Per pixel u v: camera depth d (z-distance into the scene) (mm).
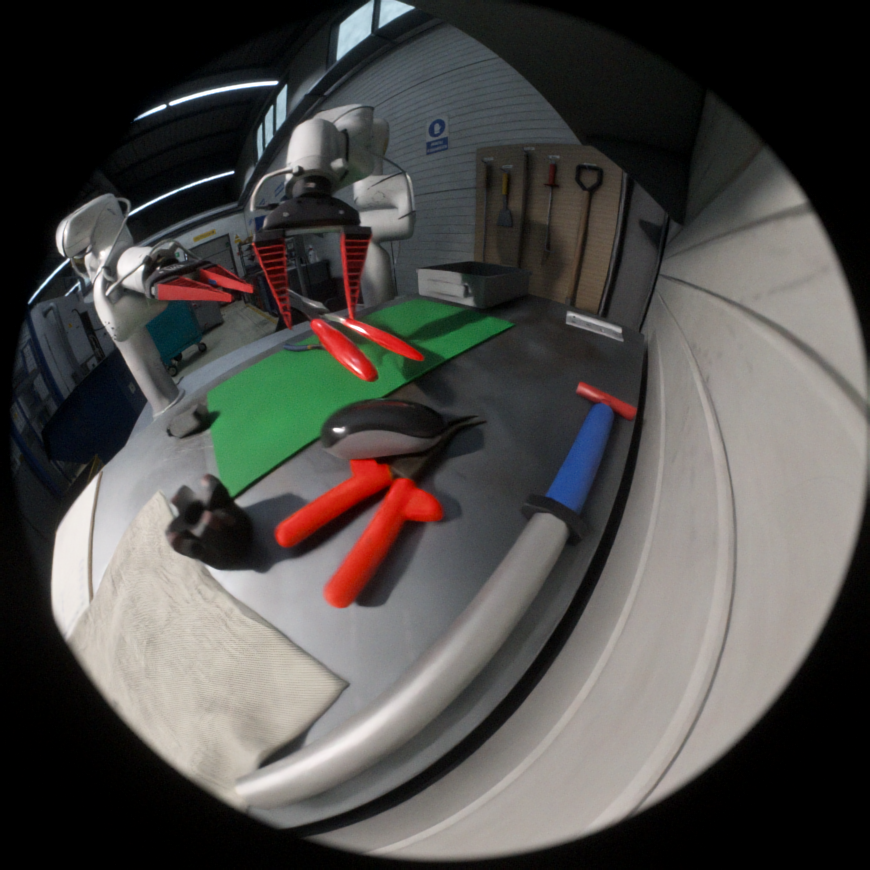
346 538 145
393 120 896
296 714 58
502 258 1232
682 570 59
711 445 79
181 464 180
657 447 168
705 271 128
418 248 1591
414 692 66
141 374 294
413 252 1643
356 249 247
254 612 99
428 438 174
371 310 486
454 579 128
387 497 153
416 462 178
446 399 250
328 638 98
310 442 203
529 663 88
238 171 2903
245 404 247
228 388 278
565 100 132
